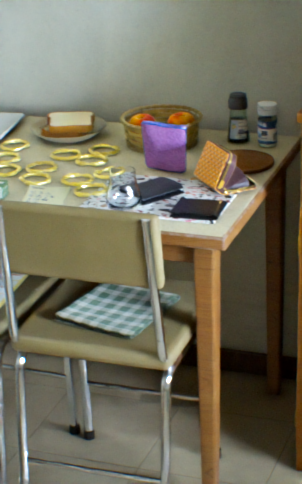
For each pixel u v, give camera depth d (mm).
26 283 3072
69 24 3423
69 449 3282
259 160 3082
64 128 3263
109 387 3231
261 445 3267
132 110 3288
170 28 3328
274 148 3192
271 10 3215
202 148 3209
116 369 3680
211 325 2798
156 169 3075
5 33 3500
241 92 3212
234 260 3523
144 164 3111
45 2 3423
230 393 3527
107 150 3220
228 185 2886
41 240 2652
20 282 3069
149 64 3388
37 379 3638
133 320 2841
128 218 2557
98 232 2595
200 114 3225
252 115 3342
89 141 3293
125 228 2569
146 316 2855
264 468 3165
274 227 3309
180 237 2700
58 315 2861
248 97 3327
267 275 3371
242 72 3306
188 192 2914
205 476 2966
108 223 2576
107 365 3705
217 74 3332
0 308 2947
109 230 2584
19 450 2909
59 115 3353
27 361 3742
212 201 2816
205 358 2837
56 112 3371
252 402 3476
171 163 3038
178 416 3421
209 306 2781
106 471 2856
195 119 3266
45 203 2885
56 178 3040
